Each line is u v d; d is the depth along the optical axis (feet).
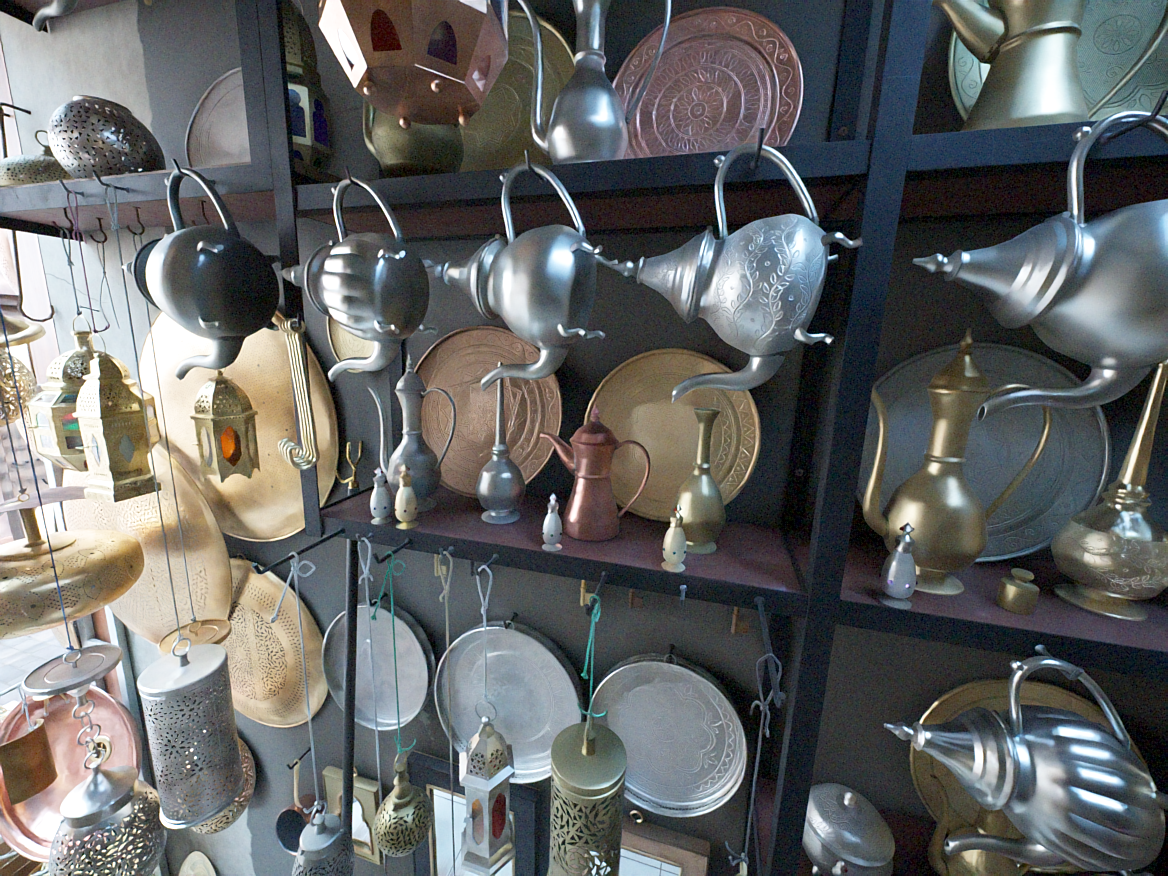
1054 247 1.153
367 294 1.657
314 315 2.935
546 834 3.167
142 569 3.210
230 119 2.759
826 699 2.451
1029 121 1.405
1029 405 1.950
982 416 1.362
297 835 3.726
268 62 1.910
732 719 2.562
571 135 1.786
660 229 2.180
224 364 2.131
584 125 1.760
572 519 2.133
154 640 3.811
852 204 1.754
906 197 1.656
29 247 3.566
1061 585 1.805
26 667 9.478
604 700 2.764
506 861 2.135
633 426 2.423
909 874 2.153
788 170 1.368
